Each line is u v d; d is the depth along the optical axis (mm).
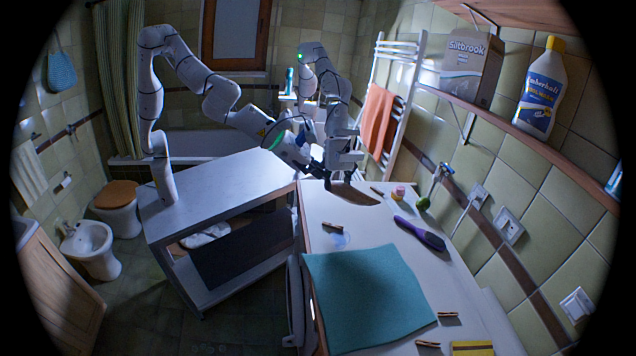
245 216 1957
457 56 524
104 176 1395
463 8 443
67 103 817
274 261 1432
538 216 396
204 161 1618
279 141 533
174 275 800
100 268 984
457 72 540
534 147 281
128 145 1363
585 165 251
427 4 773
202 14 1495
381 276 569
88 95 1029
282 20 1634
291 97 1466
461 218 696
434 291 532
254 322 1171
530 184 431
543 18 232
